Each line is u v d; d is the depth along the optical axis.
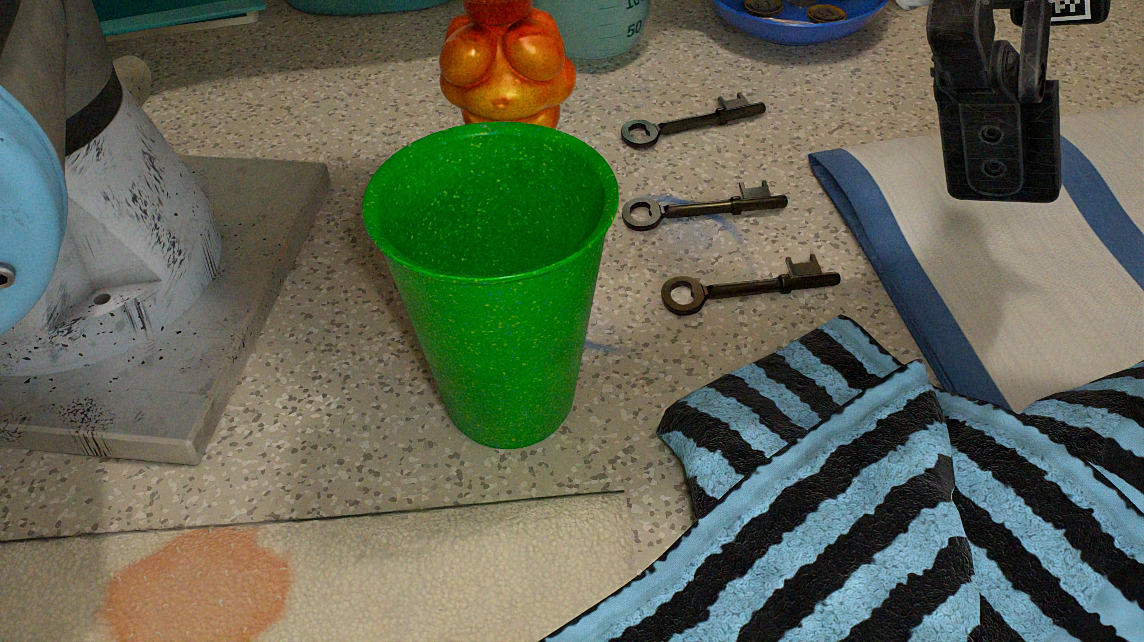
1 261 0.268
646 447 0.416
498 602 0.357
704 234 0.506
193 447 0.409
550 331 0.364
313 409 0.435
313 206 0.518
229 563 0.374
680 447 0.393
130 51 0.643
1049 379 0.424
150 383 0.428
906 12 0.648
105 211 0.416
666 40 0.633
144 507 0.403
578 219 0.392
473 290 0.338
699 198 0.525
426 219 0.396
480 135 0.390
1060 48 0.614
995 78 0.275
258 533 0.385
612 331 0.462
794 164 0.543
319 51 0.636
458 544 0.377
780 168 0.541
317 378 0.447
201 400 0.420
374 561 0.373
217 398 0.427
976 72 0.273
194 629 0.355
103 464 0.418
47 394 0.425
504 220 0.411
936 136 0.541
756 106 0.567
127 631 0.355
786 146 0.554
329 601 0.361
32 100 0.274
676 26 0.644
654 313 0.469
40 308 0.415
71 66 0.390
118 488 0.409
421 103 0.593
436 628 0.352
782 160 0.545
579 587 0.360
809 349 0.428
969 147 0.314
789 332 0.458
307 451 0.420
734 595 0.341
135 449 0.412
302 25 0.659
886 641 0.318
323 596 0.362
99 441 0.412
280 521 0.391
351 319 0.472
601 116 0.578
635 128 0.568
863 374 0.419
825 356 0.425
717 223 0.511
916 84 0.592
